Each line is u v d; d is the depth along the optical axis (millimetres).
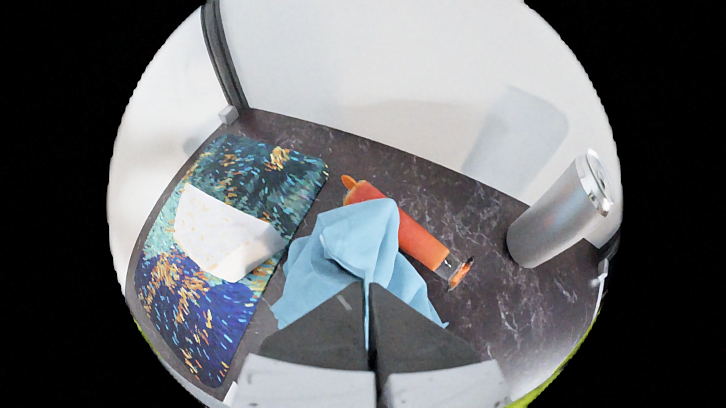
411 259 229
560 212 139
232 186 275
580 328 151
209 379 141
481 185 279
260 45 239
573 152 161
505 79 156
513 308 193
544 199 166
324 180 278
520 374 147
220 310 191
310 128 336
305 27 197
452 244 237
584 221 114
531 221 183
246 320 188
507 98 171
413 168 292
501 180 259
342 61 226
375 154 305
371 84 239
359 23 175
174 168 290
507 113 184
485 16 114
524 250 196
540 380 128
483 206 262
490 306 198
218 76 288
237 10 182
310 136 326
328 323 57
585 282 191
